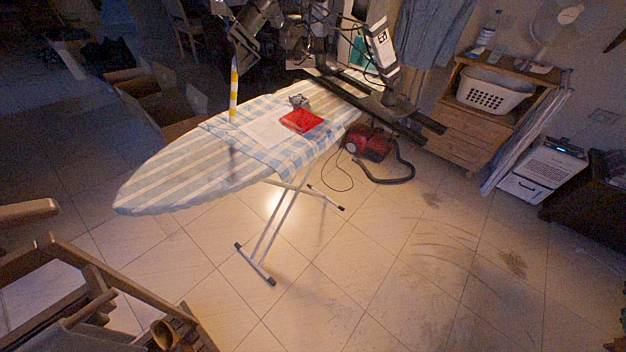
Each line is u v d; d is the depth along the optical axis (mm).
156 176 601
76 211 1487
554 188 1646
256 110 870
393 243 1494
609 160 1469
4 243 1309
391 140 1883
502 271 1413
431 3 1550
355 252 1429
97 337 504
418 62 1764
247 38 553
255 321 1131
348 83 1101
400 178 1880
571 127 1681
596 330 1217
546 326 1213
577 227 1596
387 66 752
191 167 634
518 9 1541
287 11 738
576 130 1672
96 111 2294
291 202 1208
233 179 614
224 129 769
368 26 632
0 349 455
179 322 1068
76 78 2701
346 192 1777
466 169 2082
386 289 1286
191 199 559
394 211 1680
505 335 1170
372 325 1157
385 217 1636
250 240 1434
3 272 400
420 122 879
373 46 705
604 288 1384
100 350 476
